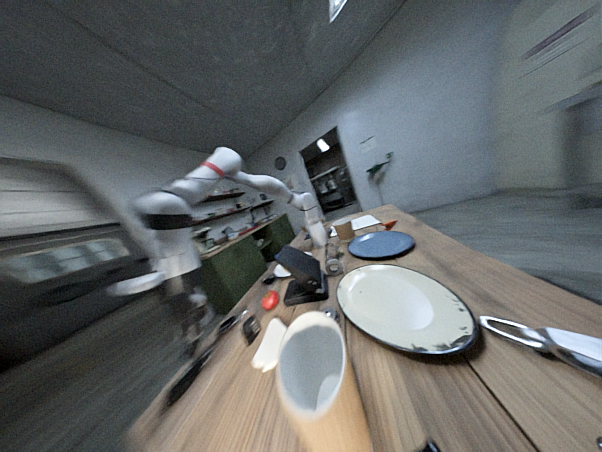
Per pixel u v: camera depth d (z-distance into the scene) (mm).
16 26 1145
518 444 178
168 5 1139
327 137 4381
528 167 1729
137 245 5720
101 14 1125
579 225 1309
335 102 2340
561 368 210
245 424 248
